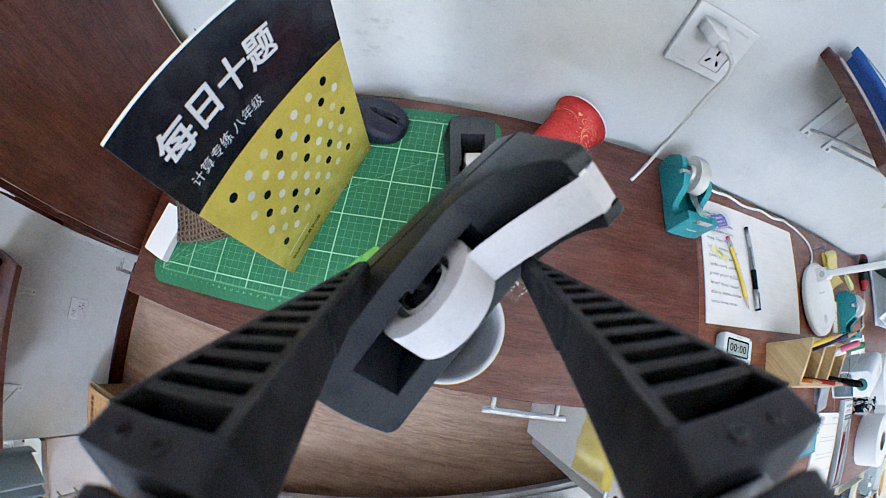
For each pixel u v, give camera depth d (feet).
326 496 2.677
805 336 1.218
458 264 0.433
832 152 0.847
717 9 0.623
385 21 1.053
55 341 1.995
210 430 0.170
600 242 1.222
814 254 1.389
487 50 1.123
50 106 0.513
